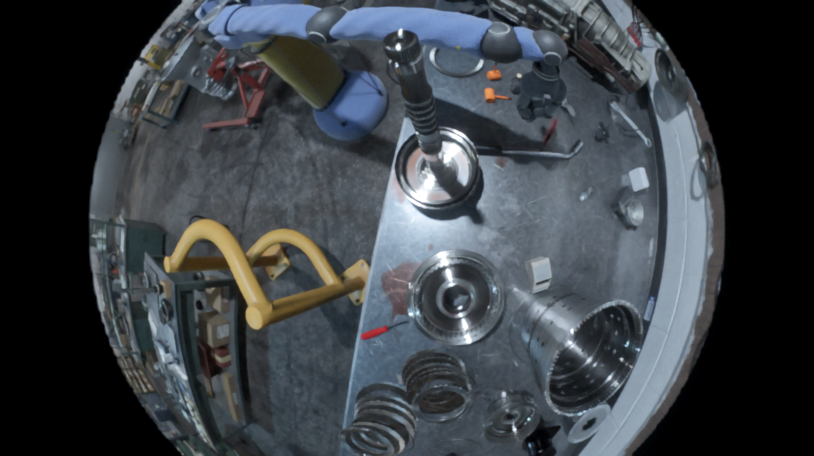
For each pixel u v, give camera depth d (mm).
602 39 513
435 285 679
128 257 1497
